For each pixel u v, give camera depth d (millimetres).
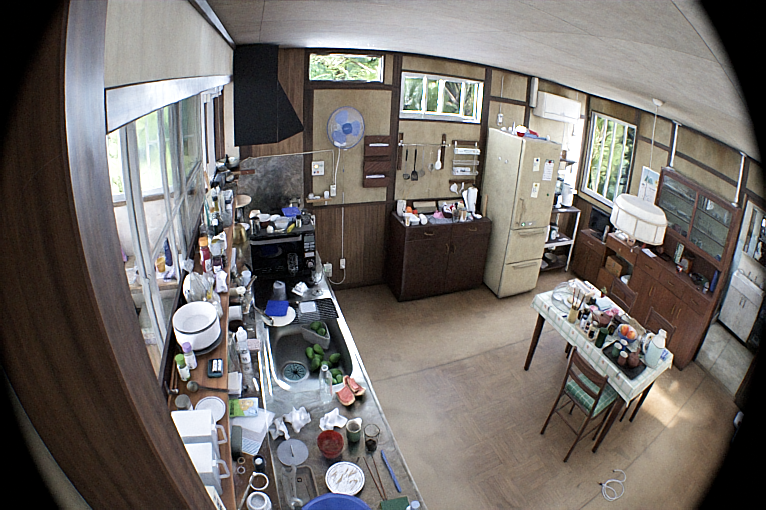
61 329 246
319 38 2313
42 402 256
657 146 3526
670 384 2842
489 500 2092
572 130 4686
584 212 5080
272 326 2286
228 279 1643
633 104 3401
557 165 3843
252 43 2367
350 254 4243
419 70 3655
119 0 262
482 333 3769
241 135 2641
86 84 222
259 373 1763
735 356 2975
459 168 4195
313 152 3641
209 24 1029
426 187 4240
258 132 2681
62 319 243
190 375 1090
